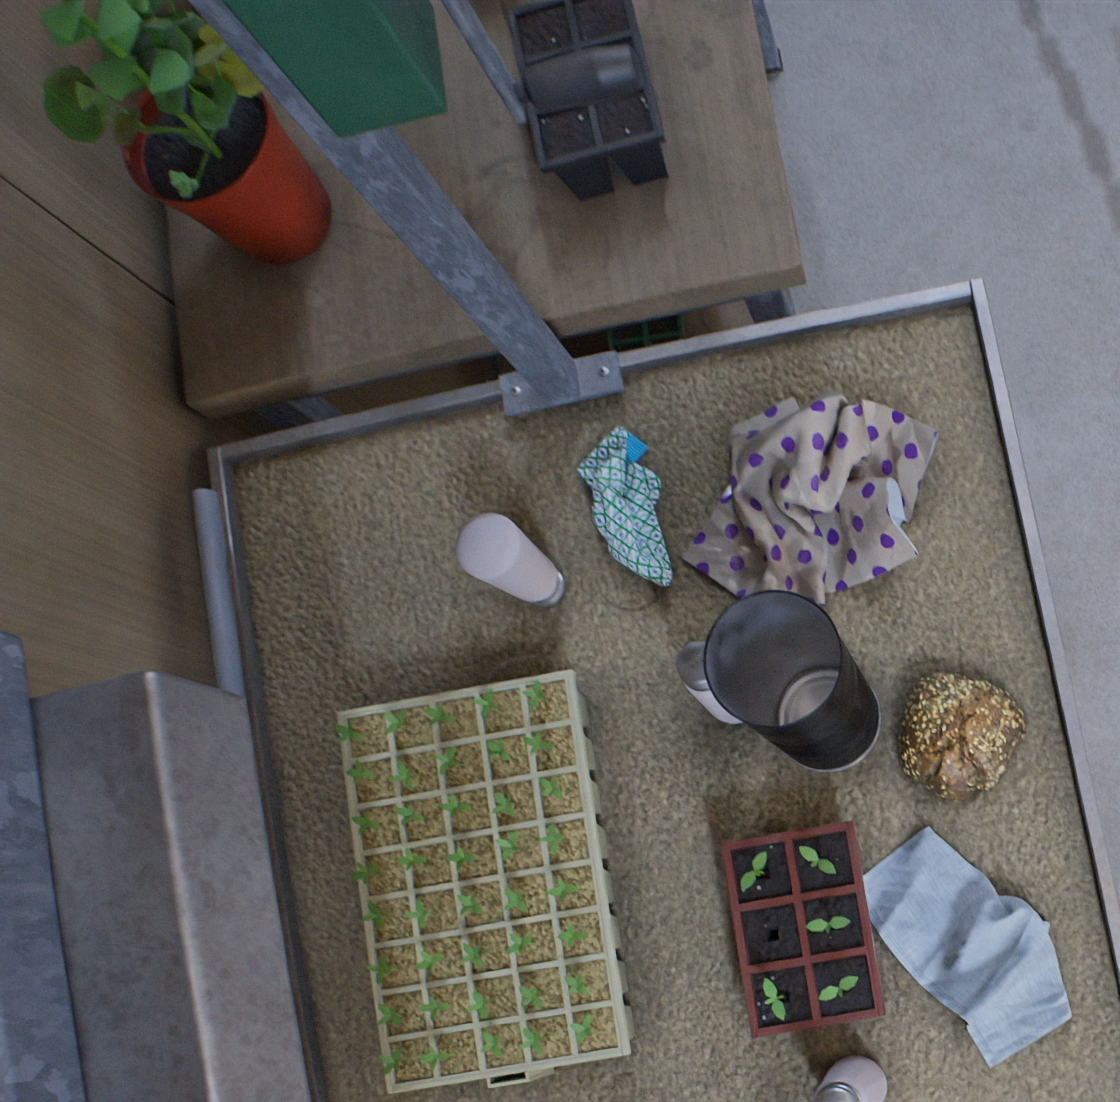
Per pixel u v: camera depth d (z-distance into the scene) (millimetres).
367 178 585
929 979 842
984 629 862
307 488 869
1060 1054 842
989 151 1711
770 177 873
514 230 870
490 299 714
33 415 711
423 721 808
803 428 773
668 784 855
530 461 871
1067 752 856
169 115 777
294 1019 319
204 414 880
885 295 1696
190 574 850
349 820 852
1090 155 1711
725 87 878
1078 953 847
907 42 1724
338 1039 841
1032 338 1691
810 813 854
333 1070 840
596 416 873
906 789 854
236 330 865
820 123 1714
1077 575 1667
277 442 859
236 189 766
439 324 865
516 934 798
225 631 792
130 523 791
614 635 862
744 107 877
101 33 631
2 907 264
